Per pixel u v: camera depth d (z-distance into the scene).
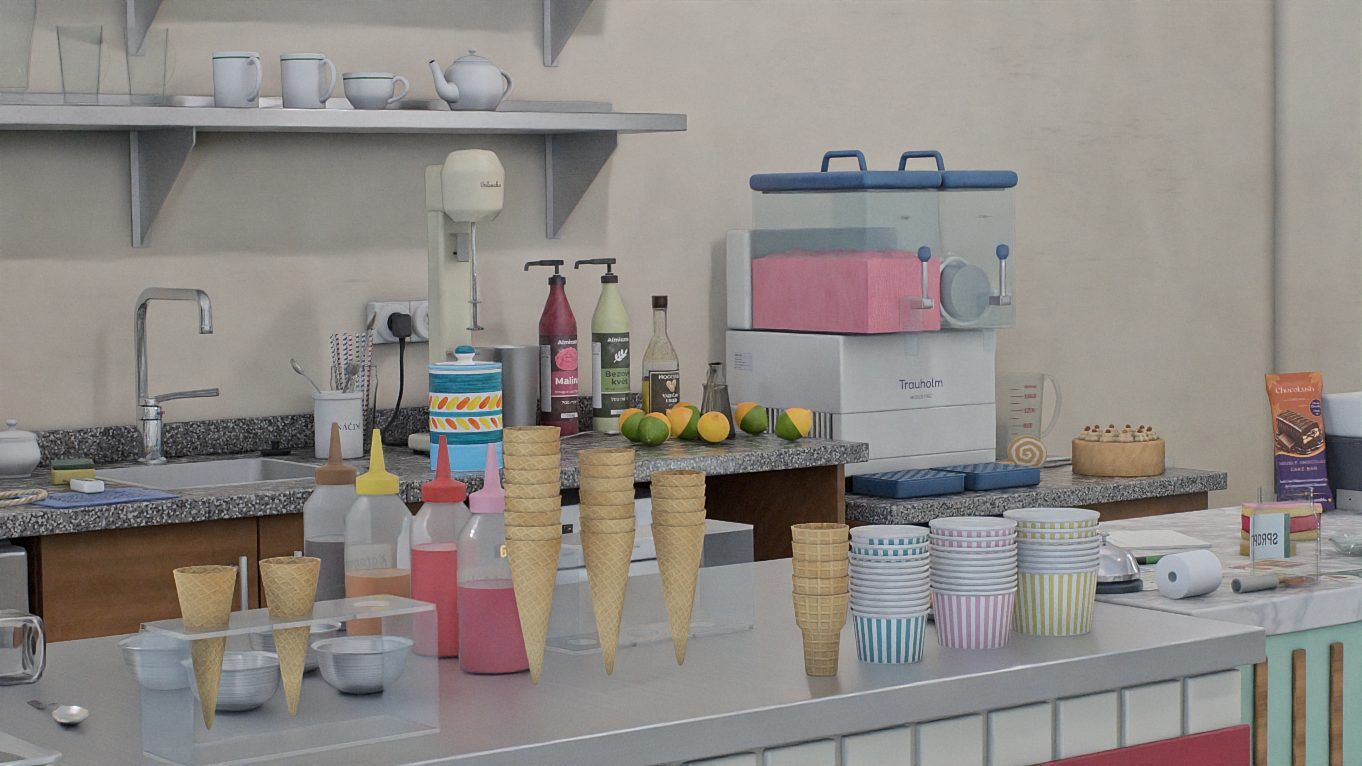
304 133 4.683
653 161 5.149
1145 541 3.216
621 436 4.849
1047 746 2.441
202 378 4.585
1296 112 6.188
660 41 5.145
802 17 5.358
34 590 3.806
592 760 2.096
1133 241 5.970
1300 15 6.164
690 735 2.154
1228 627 2.582
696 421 4.738
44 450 4.400
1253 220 6.212
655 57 5.140
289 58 4.484
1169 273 6.047
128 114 4.210
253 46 4.615
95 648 2.539
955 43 5.614
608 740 2.104
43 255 4.398
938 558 2.478
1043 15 5.767
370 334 4.660
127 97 4.469
